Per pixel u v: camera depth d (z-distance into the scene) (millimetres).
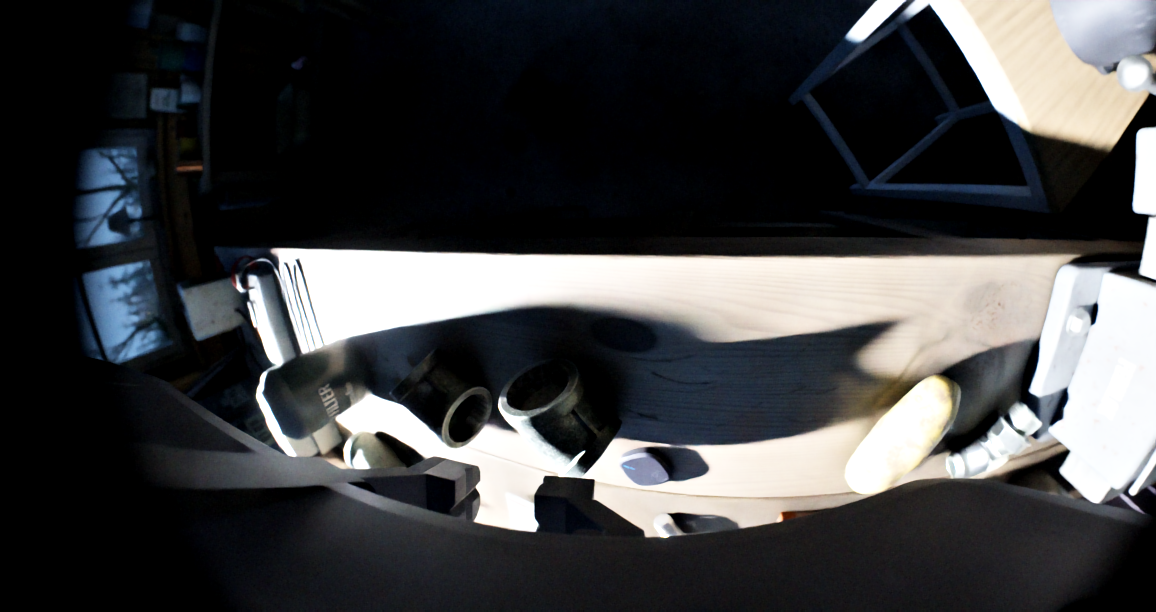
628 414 197
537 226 712
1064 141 194
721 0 860
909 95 796
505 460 237
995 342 139
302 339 299
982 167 771
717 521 206
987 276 135
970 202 385
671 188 1013
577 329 191
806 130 896
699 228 821
